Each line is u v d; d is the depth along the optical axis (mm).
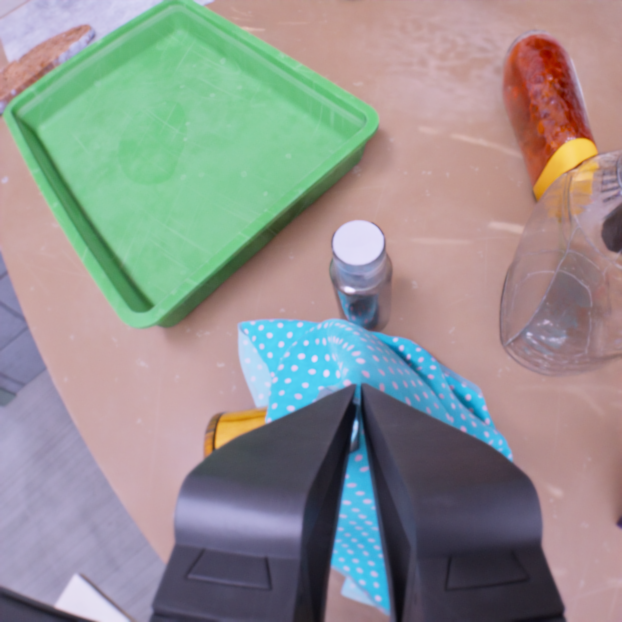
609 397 264
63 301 301
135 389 267
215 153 381
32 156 329
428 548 54
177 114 410
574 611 184
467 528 55
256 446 75
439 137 396
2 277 831
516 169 376
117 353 281
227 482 59
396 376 163
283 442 78
